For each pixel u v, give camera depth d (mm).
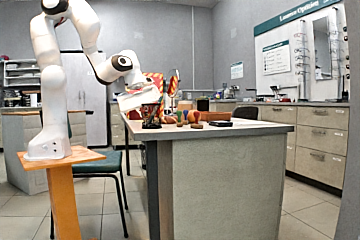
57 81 828
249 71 3820
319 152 1980
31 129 1908
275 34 3046
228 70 4545
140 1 4667
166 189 965
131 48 4693
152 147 848
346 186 653
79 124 2421
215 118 1241
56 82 827
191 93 5135
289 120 2394
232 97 4384
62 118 916
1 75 3932
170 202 902
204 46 5154
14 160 2001
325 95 2286
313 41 2371
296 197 1891
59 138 894
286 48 2844
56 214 898
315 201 1762
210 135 857
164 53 4902
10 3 3847
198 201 884
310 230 1327
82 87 4084
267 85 3317
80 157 912
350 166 643
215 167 895
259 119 2948
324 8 2161
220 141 893
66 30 4272
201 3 4884
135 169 2926
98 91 4176
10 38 3927
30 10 4001
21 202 1707
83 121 2471
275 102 2598
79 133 2423
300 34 2404
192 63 5098
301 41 2481
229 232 938
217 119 1248
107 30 4519
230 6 4288
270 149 967
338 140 1766
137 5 4656
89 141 4183
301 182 2261
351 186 634
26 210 1577
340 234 654
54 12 820
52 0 787
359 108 611
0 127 3500
